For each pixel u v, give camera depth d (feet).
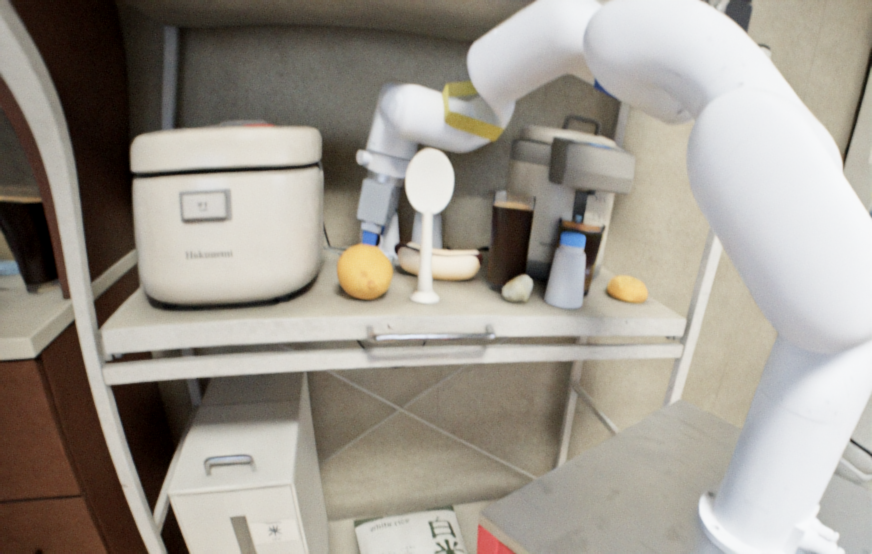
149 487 2.547
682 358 2.842
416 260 2.427
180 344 1.630
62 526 1.665
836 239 0.912
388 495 4.179
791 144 0.921
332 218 2.908
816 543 1.461
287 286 1.840
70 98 1.437
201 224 1.504
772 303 1.046
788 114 0.922
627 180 2.496
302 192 1.747
